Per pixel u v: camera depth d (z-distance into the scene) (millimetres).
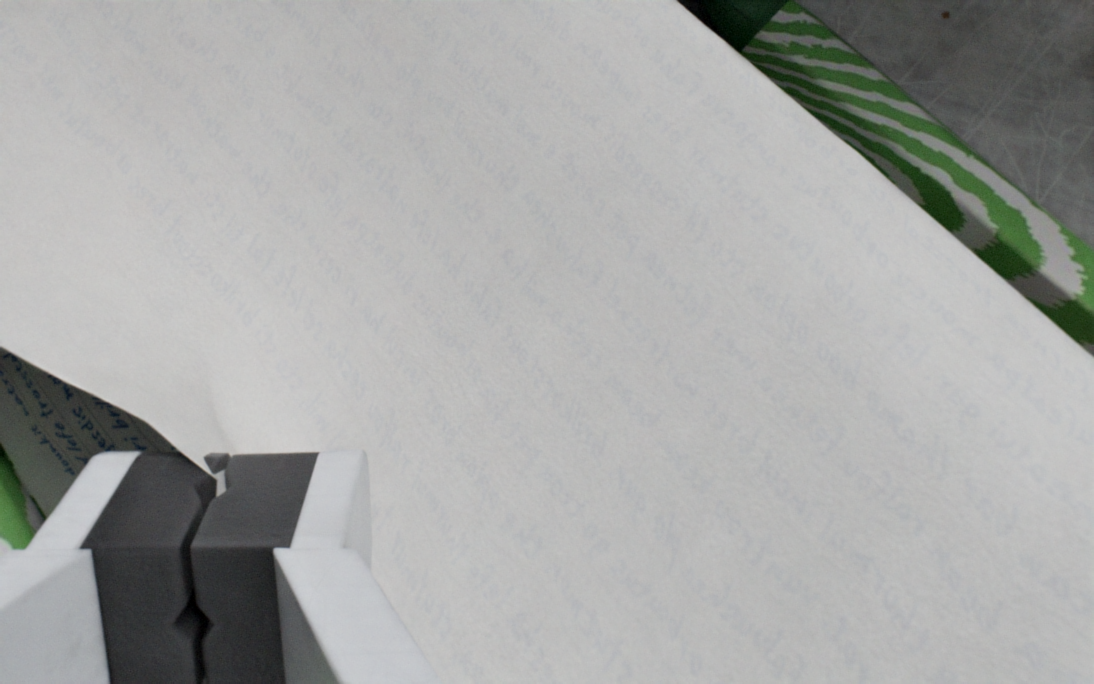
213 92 130
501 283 116
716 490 100
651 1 124
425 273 120
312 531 81
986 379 95
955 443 93
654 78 116
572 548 103
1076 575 86
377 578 107
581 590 102
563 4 123
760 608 95
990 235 170
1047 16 194
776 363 101
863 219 105
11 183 120
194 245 123
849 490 95
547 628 101
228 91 130
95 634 82
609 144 115
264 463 92
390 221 123
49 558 79
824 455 96
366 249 123
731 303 104
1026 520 88
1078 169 188
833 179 108
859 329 99
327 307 121
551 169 117
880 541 92
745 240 106
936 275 102
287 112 128
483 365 114
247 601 82
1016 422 92
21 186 120
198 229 124
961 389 95
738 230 107
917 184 174
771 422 99
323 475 90
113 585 81
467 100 123
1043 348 99
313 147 127
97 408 133
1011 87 192
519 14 123
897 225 106
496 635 102
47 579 76
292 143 128
